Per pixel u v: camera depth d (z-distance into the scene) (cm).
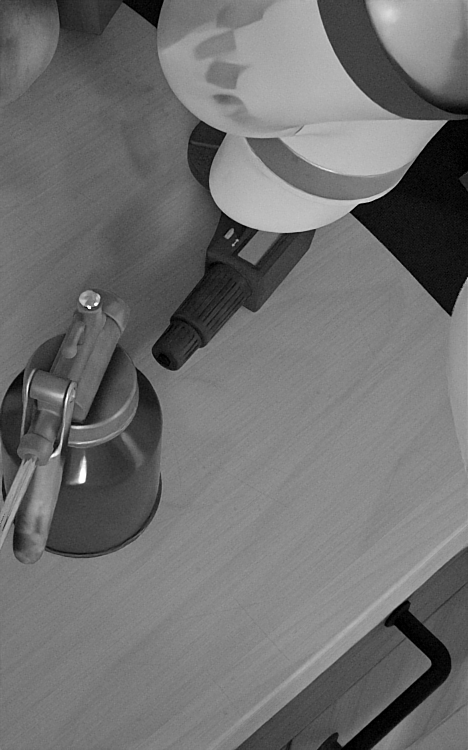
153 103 93.1
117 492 75.9
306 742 96.7
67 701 76.9
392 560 81.2
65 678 77.4
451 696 123.0
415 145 70.7
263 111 61.5
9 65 87.3
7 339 85.6
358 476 83.2
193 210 90.0
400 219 90.4
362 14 54.5
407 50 55.6
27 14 87.1
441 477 83.4
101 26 93.5
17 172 90.4
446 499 82.9
